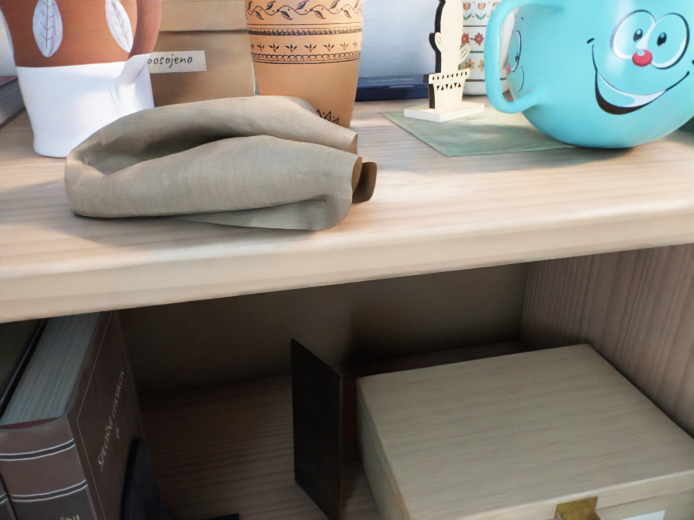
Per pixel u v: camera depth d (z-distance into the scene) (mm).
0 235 238
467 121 440
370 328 743
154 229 242
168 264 222
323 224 236
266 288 236
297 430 539
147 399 698
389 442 491
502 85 562
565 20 306
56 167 337
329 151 218
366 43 606
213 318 685
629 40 291
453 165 327
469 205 264
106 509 363
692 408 501
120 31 343
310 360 483
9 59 539
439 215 252
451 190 285
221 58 462
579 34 302
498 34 285
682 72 295
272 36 353
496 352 779
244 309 690
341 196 223
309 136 253
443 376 576
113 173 245
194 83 466
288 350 729
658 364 537
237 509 544
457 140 381
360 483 571
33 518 326
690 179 296
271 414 669
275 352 726
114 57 344
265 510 543
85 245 227
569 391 551
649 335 545
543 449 481
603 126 321
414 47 619
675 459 468
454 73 454
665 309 520
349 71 374
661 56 291
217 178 231
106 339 411
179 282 226
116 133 257
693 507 478
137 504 423
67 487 322
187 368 707
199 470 590
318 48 354
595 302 623
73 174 250
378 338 753
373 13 595
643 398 540
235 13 447
